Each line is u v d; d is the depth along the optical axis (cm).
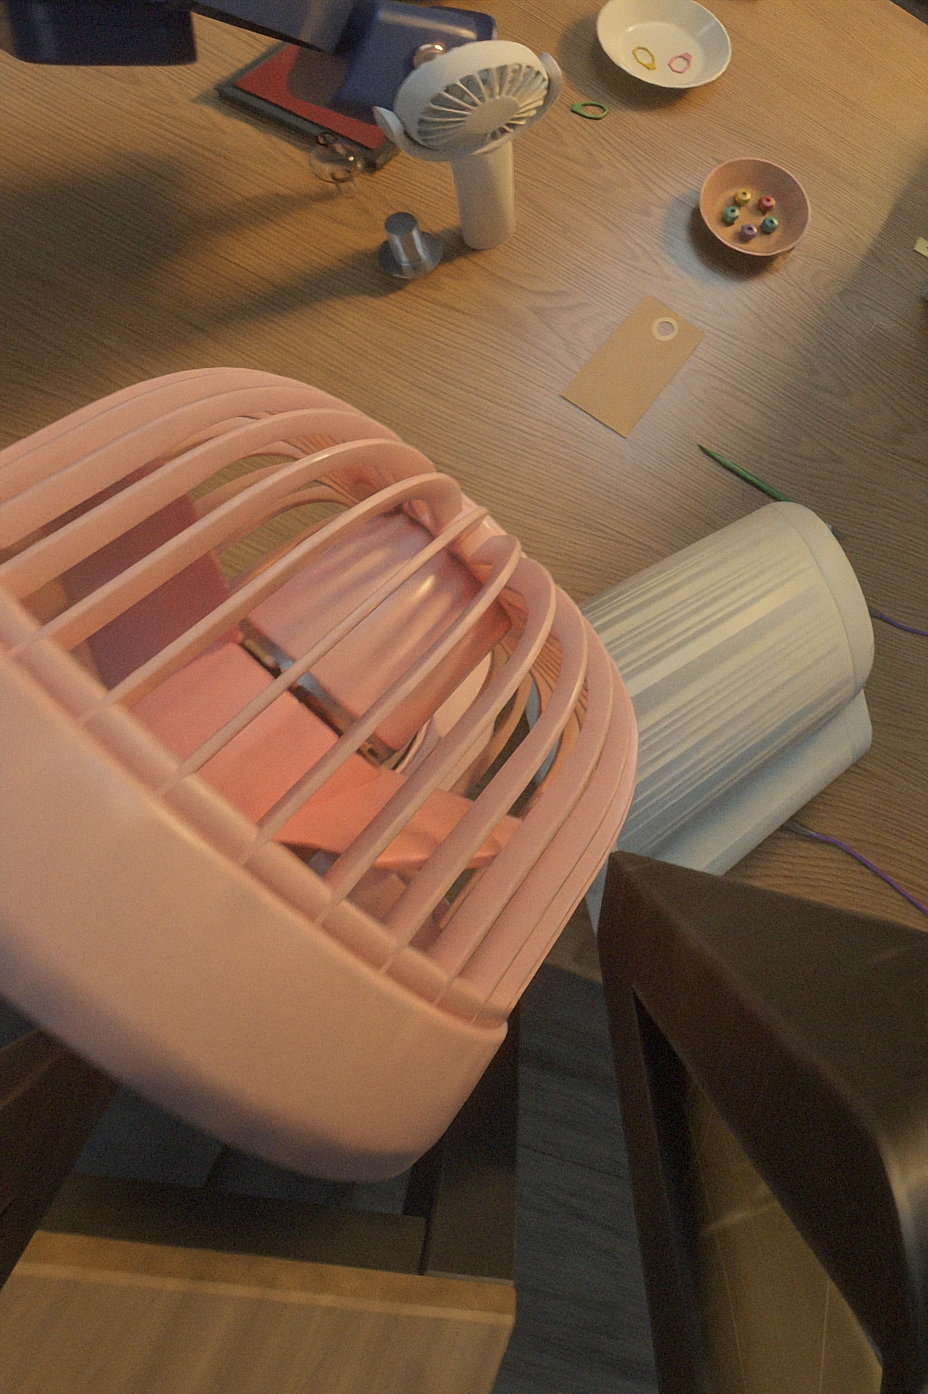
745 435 44.6
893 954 6.5
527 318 42.3
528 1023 83.7
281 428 8.0
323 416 8.4
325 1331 22.2
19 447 7.9
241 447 7.7
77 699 5.7
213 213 37.9
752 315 49.1
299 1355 21.8
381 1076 6.1
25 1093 5.7
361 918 6.1
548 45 52.9
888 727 39.9
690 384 44.7
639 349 44.3
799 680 30.0
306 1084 5.6
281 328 36.6
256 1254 23.3
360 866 6.2
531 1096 81.1
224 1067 5.3
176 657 6.1
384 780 9.1
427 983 6.5
